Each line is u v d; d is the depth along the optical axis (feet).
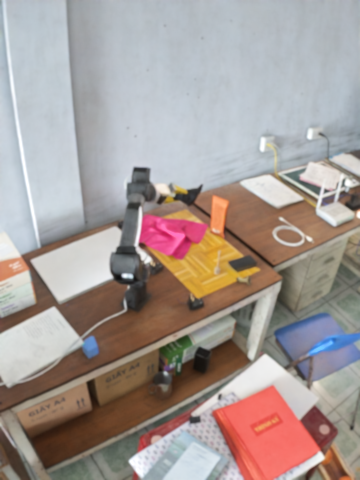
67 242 5.736
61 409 5.275
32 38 3.790
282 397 4.588
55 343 4.333
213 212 5.529
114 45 4.485
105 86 4.836
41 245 5.774
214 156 6.640
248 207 6.428
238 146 6.774
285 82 6.324
